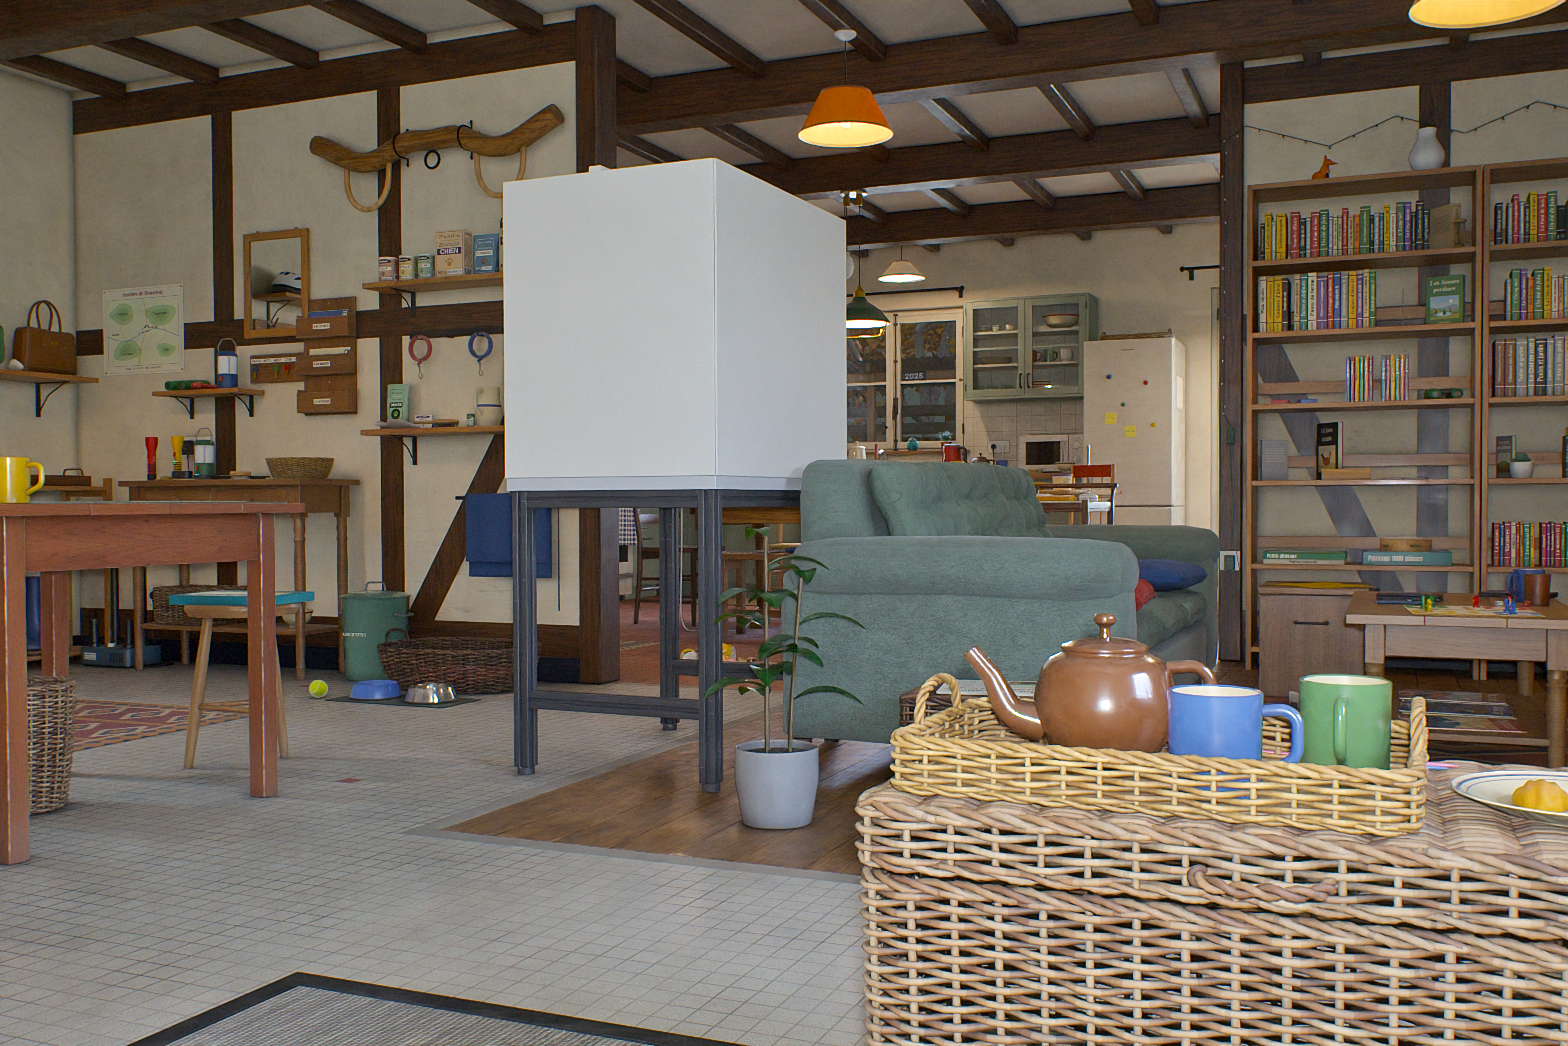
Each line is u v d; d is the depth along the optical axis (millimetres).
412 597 5926
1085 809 1237
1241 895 1112
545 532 5570
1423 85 5923
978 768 1282
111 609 6367
